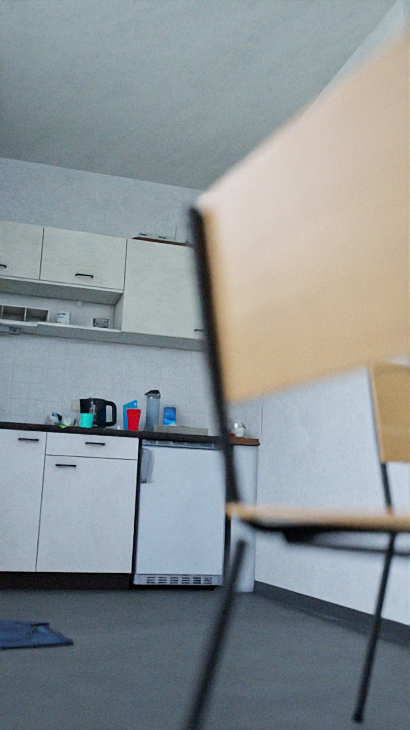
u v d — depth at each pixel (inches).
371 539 114.43
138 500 157.79
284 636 104.25
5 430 150.47
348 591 119.99
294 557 141.75
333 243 25.14
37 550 148.98
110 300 180.58
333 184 24.93
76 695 67.56
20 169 184.59
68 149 178.27
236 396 32.02
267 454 160.44
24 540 147.88
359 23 128.47
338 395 129.94
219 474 162.77
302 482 141.35
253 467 165.21
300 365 27.40
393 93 22.02
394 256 22.45
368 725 61.61
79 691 69.05
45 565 148.21
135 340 180.51
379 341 23.31
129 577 159.18
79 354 180.79
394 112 22.04
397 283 22.40
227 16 128.00
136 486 160.87
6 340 176.27
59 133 170.74
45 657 83.67
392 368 68.63
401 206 22.03
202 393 188.23
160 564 155.64
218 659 31.08
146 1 125.02
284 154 27.47
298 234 26.99
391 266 22.59
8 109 161.17
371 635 62.54
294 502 144.13
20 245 168.19
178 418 185.26
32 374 176.67
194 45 136.37
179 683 73.77
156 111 159.61
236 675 78.36
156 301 175.34
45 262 169.19
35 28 133.29
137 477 160.71
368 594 113.79
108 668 79.30
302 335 27.17
